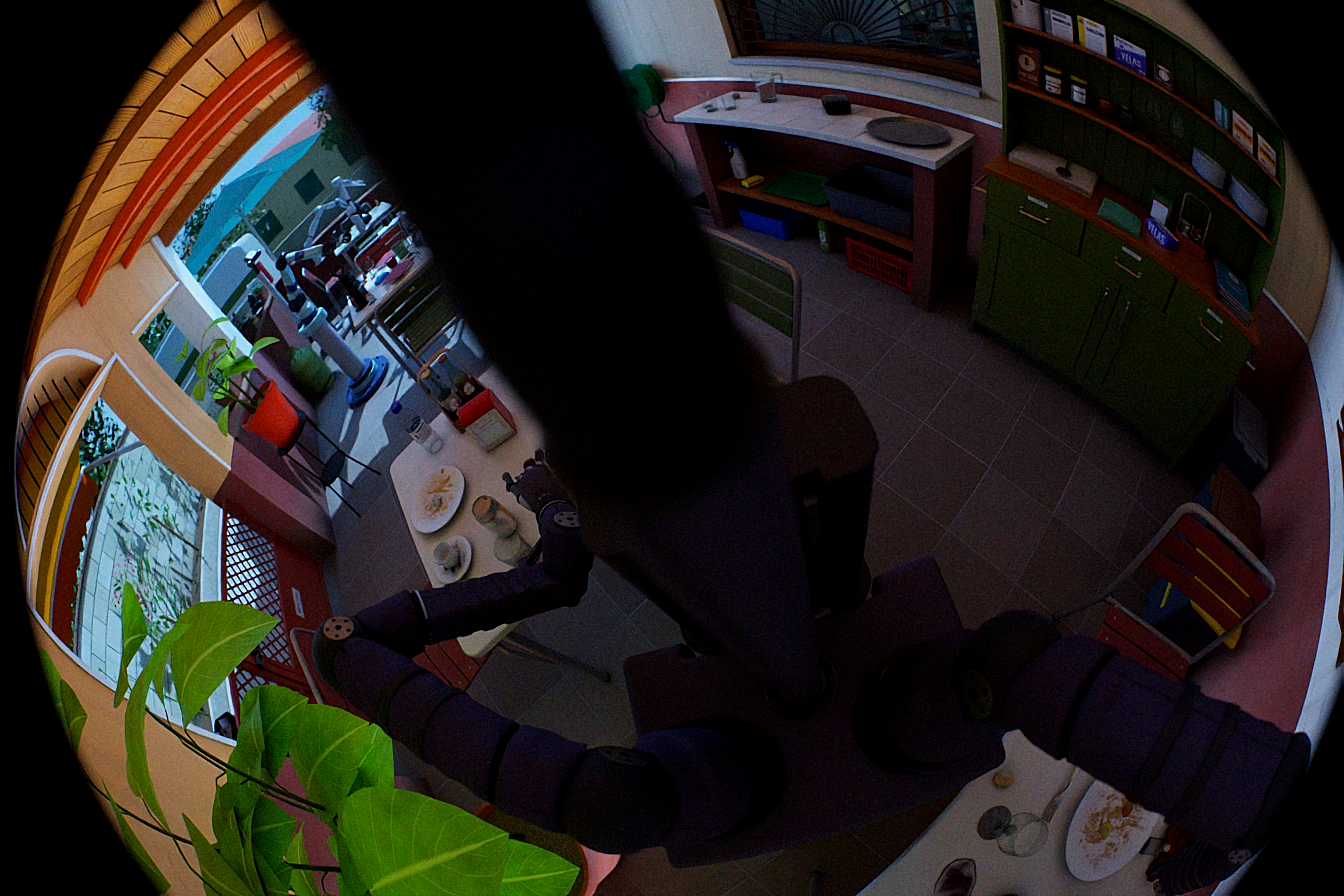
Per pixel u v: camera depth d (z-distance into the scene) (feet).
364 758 2.125
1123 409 4.581
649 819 1.107
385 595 6.797
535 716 5.235
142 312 3.394
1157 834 1.083
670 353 0.223
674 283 0.200
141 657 4.550
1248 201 1.223
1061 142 3.693
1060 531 4.619
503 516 3.457
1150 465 4.473
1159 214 2.870
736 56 6.714
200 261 7.882
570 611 5.865
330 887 1.999
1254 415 2.714
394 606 1.617
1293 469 1.715
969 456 5.476
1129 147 2.782
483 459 4.133
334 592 7.188
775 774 1.563
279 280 12.962
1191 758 0.378
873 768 1.548
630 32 7.413
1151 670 0.654
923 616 1.807
